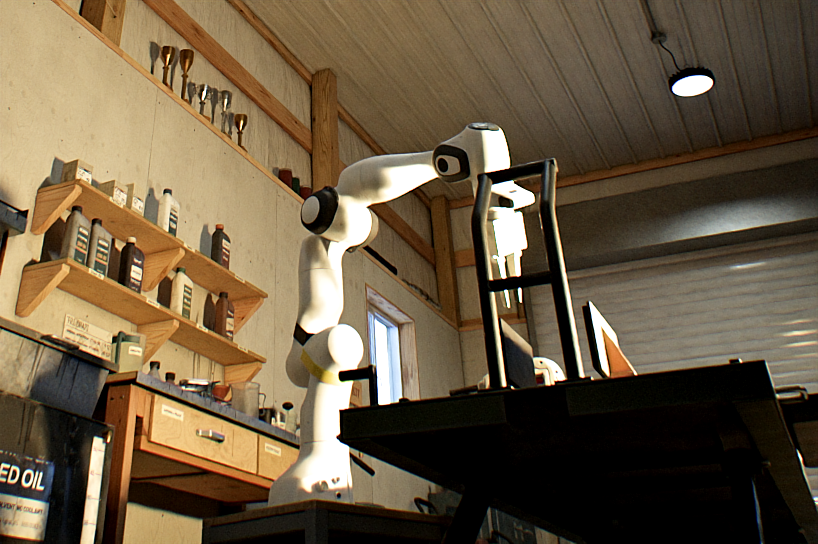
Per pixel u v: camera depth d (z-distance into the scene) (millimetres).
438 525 1889
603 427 1681
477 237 1649
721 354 6498
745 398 1311
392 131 7301
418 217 7916
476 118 7123
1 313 3078
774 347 6367
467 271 7941
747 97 6849
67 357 2510
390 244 7135
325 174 6054
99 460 2475
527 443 1802
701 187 6856
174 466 3149
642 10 5919
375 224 2285
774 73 6573
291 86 6222
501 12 5970
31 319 3195
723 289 6722
